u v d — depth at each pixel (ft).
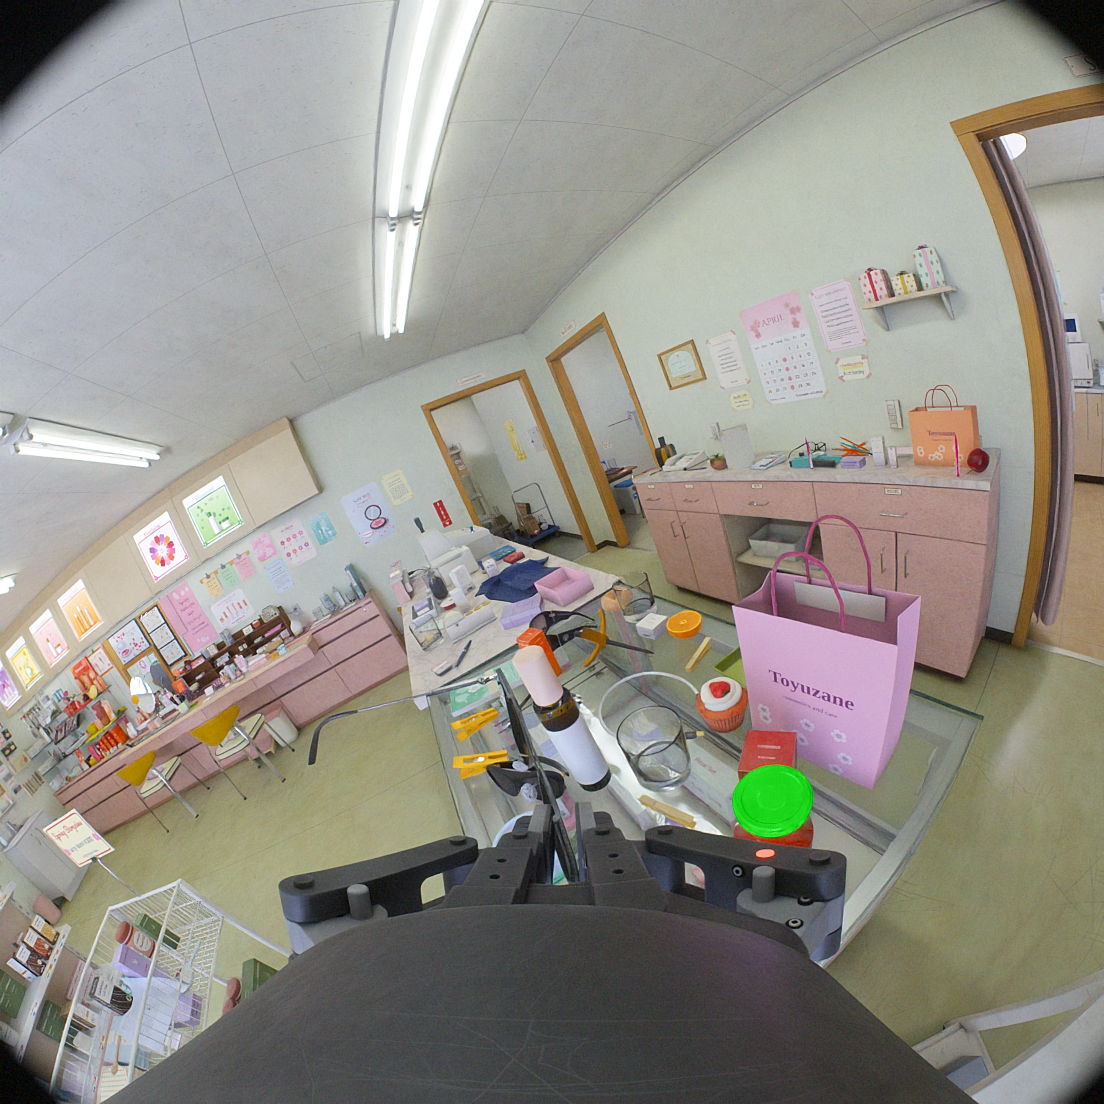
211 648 8.696
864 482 3.795
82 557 6.083
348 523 10.353
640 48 1.516
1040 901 1.045
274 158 1.619
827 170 2.605
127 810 6.703
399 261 4.374
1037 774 1.971
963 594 3.102
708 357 6.320
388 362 8.920
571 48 1.471
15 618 4.700
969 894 1.609
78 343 1.736
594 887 0.185
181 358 3.511
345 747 7.952
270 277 3.282
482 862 0.240
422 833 5.027
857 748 1.045
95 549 6.306
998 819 1.964
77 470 3.467
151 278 1.911
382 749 7.458
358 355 7.467
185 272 2.210
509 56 1.463
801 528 6.151
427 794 5.829
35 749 4.912
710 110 2.539
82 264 1.074
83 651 6.505
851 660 0.949
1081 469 4.489
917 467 3.349
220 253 2.332
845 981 1.635
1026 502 2.735
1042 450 2.303
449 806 5.441
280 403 7.527
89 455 3.320
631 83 2.038
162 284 2.103
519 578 4.551
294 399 7.824
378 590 11.077
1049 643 2.954
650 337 7.223
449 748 2.303
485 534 6.432
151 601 7.814
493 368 11.269
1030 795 1.877
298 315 4.552
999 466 2.885
